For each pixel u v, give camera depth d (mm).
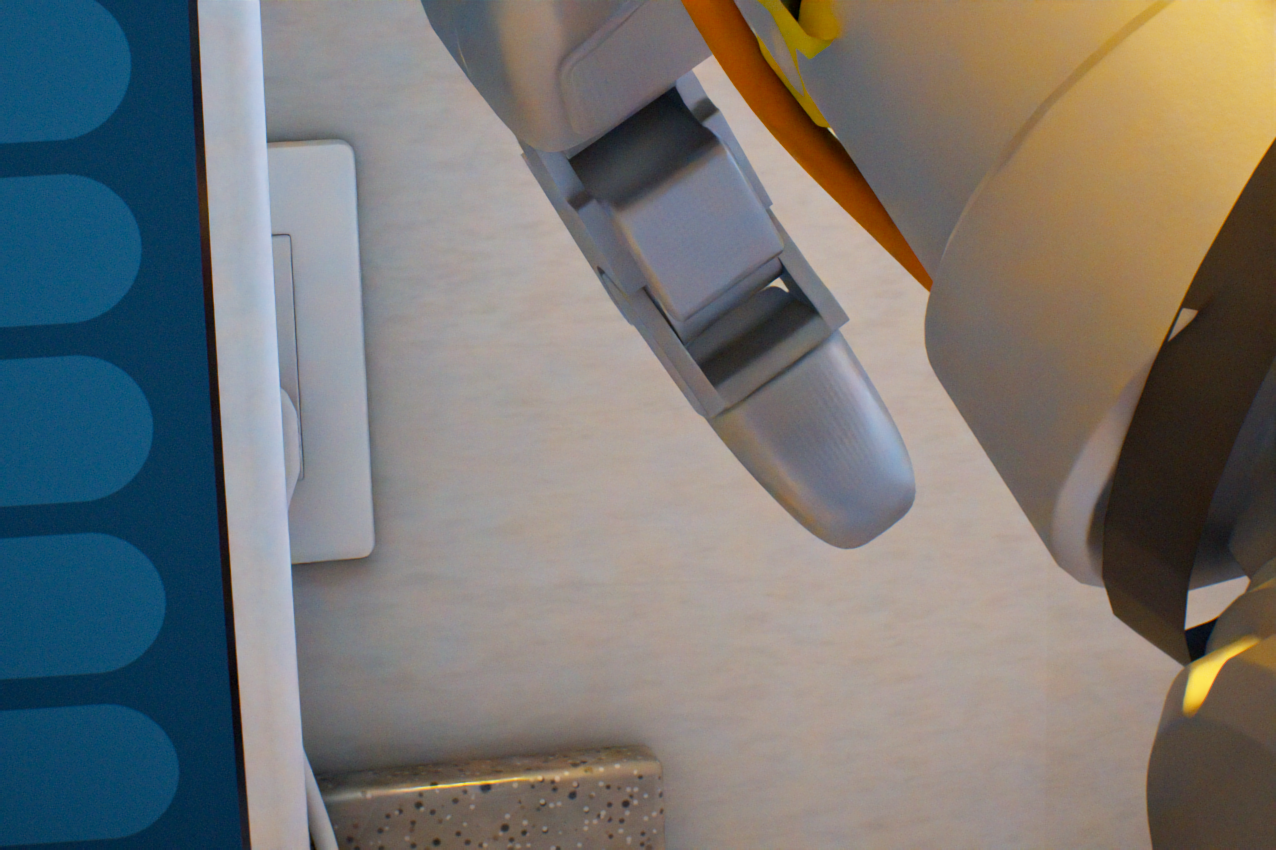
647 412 730
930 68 206
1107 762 769
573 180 384
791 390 397
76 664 538
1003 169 194
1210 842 171
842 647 748
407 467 719
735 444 404
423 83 709
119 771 542
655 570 735
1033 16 198
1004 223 195
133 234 532
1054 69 196
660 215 381
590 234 384
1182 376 182
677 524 735
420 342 716
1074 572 208
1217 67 184
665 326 397
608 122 362
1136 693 768
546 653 732
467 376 719
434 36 708
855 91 216
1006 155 195
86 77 527
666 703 740
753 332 409
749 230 388
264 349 542
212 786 547
